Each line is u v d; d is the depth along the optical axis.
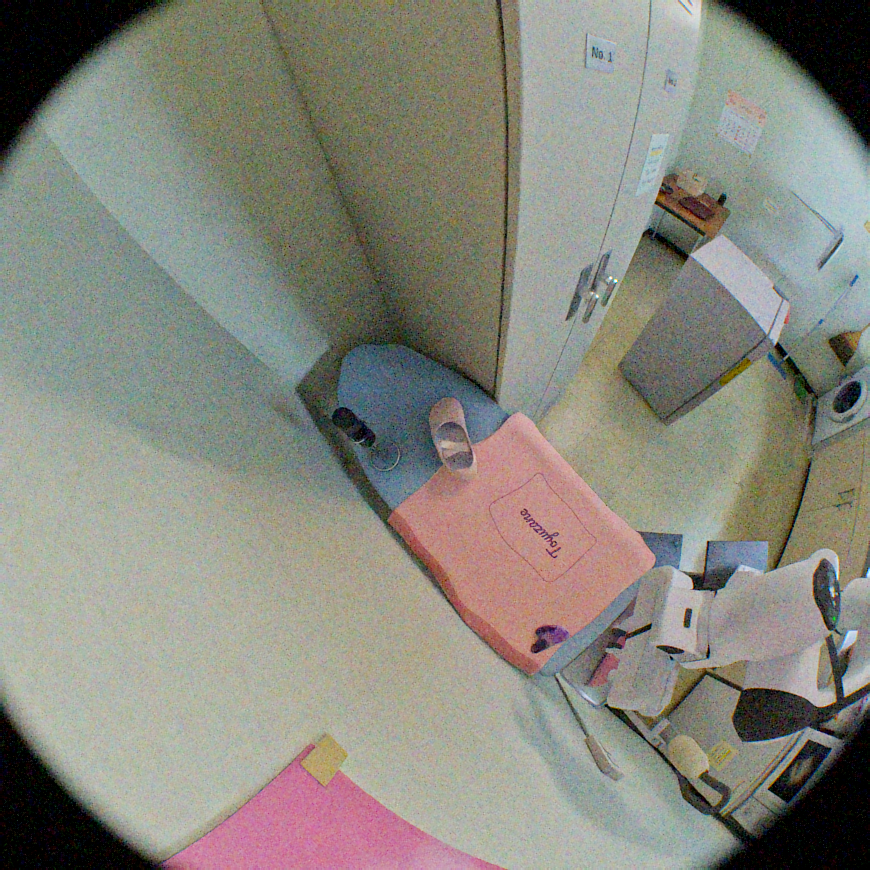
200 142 0.203
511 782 0.138
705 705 0.607
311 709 0.111
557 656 0.455
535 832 0.073
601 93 0.125
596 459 1.339
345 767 0.085
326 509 0.397
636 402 1.398
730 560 0.546
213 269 0.404
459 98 0.144
